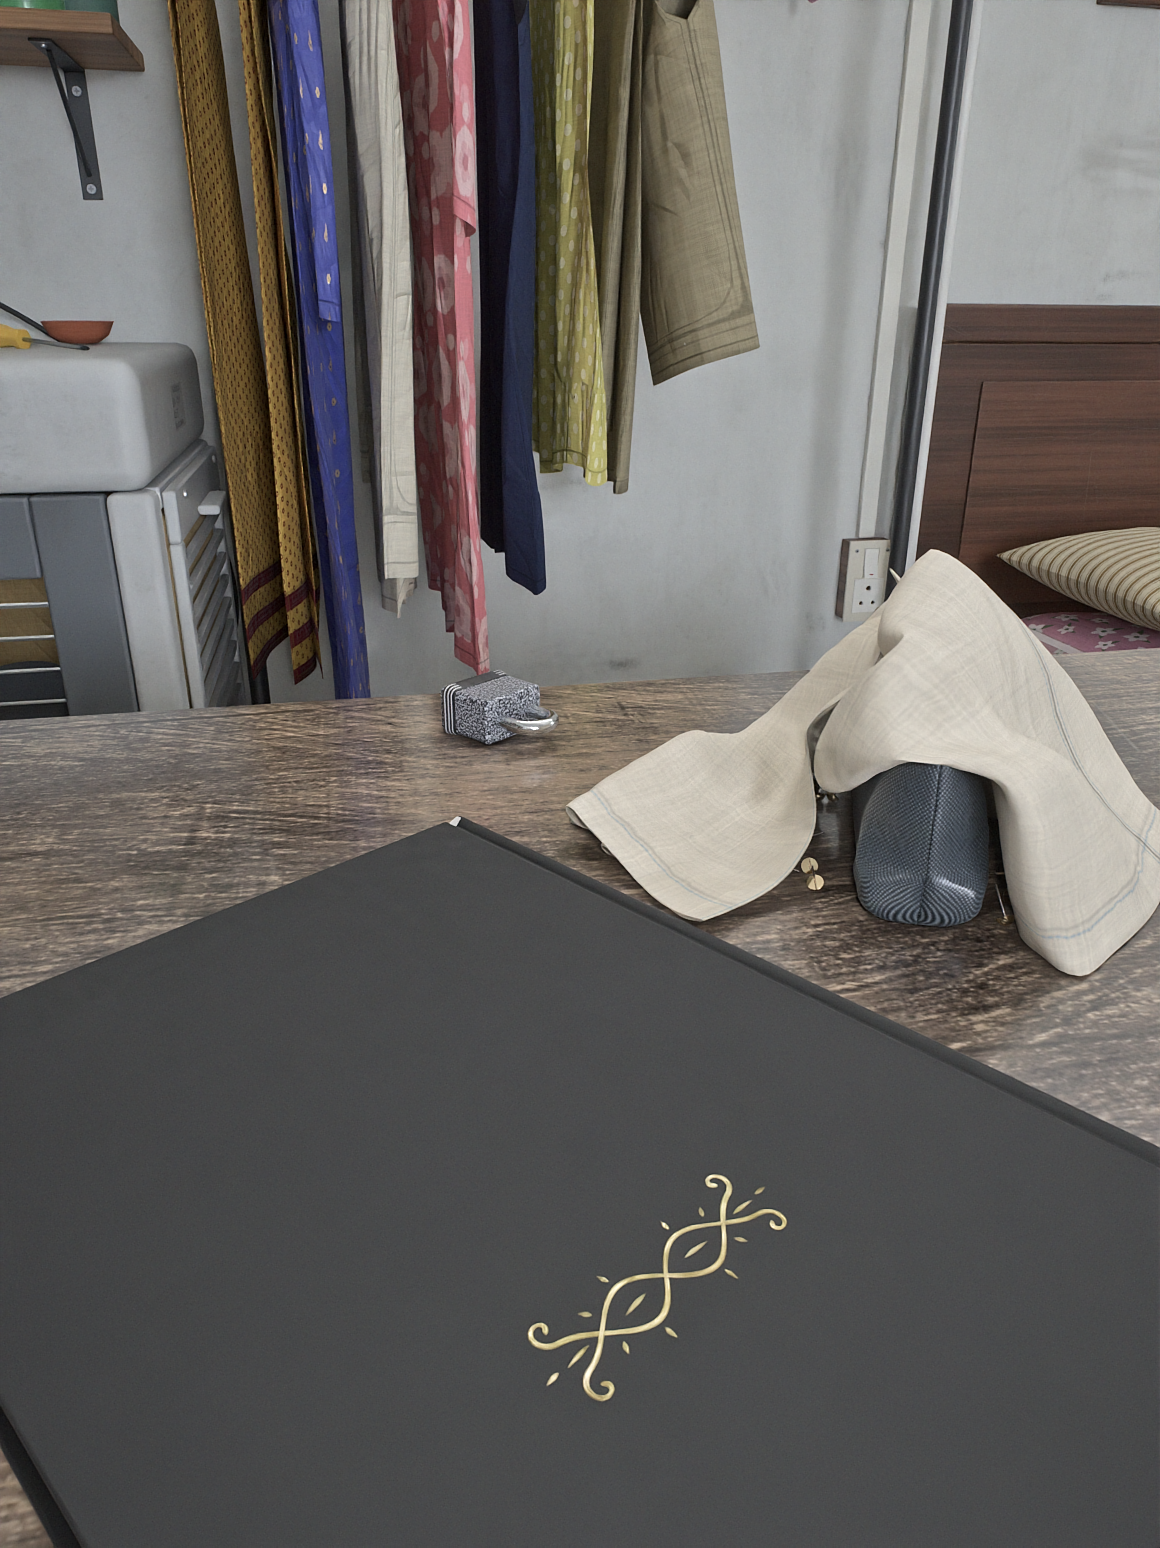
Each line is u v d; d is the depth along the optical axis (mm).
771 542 1588
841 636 1670
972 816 380
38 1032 293
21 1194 240
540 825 475
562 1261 224
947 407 1515
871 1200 240
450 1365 202
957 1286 219
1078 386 1539
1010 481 1573
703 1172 248
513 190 1038
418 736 573
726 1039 293
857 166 1417
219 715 599
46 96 1210
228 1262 223
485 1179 245
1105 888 381
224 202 1071
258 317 1337
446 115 960
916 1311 214
